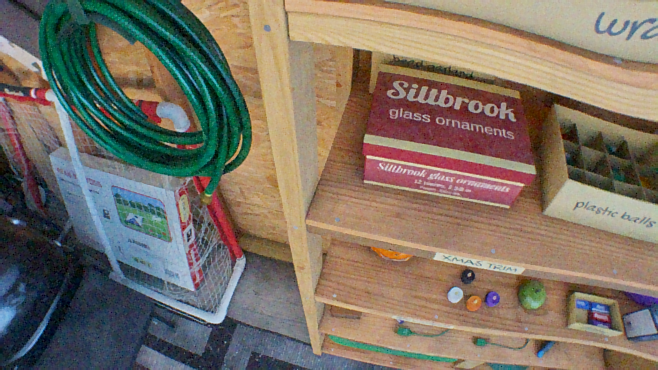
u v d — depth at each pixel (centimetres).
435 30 28.9
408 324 119.9
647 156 60.4
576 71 26.9
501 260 54.5
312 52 44.0
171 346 164.2
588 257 53.0
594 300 81.2
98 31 108.8
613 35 24.3
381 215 60.6
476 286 90.0
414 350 113.8
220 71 60.7
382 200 62.5
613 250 53.3
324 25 32.1
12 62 137.2
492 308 85.7
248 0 31.3
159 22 51.8
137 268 187.7
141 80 124.7
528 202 61.1
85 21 52.4
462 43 29.4
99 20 51.8
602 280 52.1
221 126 69.2
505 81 86.2
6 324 75.9
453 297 86.9
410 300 88.9
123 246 180.8
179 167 80.8
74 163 136.1
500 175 54.2
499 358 108.5
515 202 61.2
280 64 36.7
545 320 81.6
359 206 61.8
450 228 58.6
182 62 58.3
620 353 97.5
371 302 89.1
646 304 77.8
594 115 82.6
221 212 151.5
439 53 31.0
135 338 92.3
